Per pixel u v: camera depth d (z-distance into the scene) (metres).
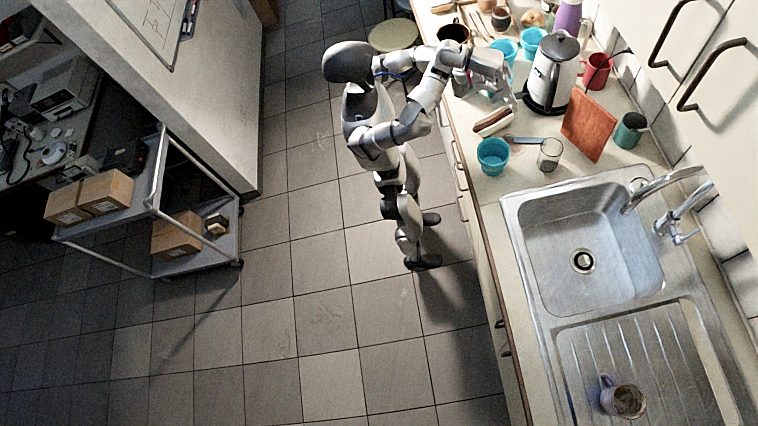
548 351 0.914
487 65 0.804
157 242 2.145
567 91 1.091
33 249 2.840
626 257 1.086
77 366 2.285
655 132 1.045
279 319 2.088
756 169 0.402
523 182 1.108
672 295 0.886
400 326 1.924
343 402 1.838
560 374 0.886
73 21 1.183
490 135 1.195
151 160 1.666
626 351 0.872
